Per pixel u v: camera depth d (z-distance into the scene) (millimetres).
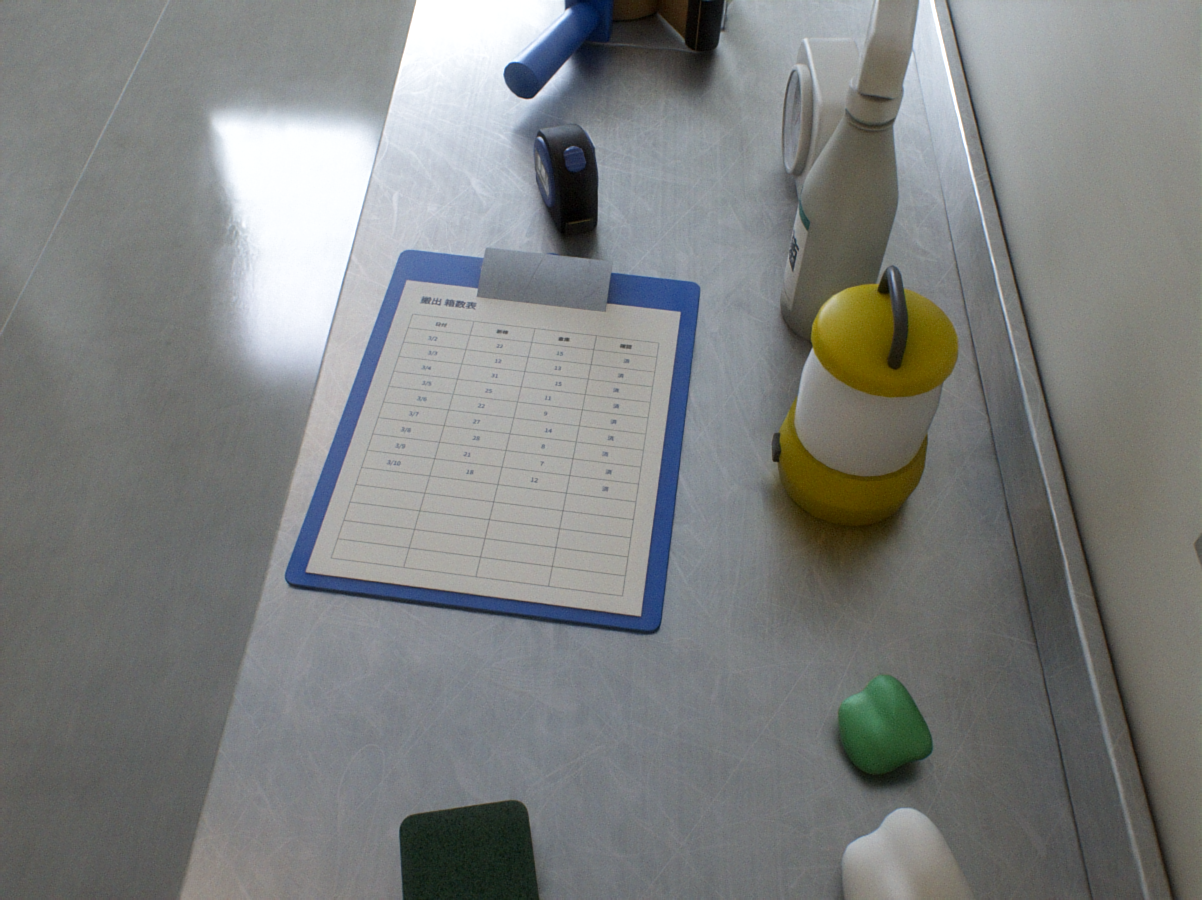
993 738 675
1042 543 713
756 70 1083
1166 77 622
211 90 2467
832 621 720
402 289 887
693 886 618
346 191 2278
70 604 1693
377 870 619
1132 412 638
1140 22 658
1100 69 709
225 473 1846
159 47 2557
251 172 2305
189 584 1718
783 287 873
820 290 828
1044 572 707
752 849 631
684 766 659
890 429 693
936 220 958
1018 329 797
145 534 1771
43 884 1449
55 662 1635
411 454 787
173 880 1455
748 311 887
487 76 1065
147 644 1656
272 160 2330
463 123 1021
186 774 1539
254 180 2290
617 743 667
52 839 1483
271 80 2495
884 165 769
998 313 817
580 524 755
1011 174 857
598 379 834
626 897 614
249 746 660
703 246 931
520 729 670
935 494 784
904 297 663
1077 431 710
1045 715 685
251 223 2213
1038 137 806
